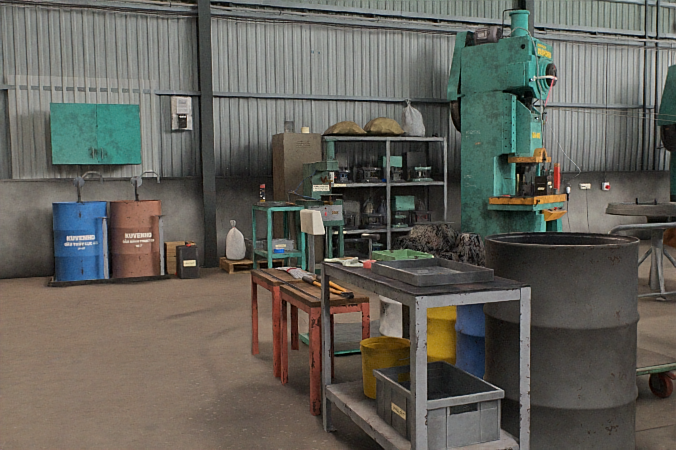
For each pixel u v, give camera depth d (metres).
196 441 2.878
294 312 4.365
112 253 7.622
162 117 8.341
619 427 2.432
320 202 7.728
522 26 8.615
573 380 2.382
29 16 7.749
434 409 2.242
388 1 9.348
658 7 10.887
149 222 7.574
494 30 8.808
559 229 8.876
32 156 7.749
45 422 3.130
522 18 8.608
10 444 2.874
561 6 10.378
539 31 10.082
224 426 3.047
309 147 8.288
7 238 7.712
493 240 2.810
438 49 9.676
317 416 3.157
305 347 4.435
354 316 5.392
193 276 7.543
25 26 7.733
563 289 2.365
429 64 9.639
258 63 8.731
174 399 3.429
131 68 8.181
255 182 8.715
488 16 9.940
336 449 2.772
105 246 7.337
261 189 7.702
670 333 4.675
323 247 8.973
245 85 8.703
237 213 8.656
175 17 8.335
